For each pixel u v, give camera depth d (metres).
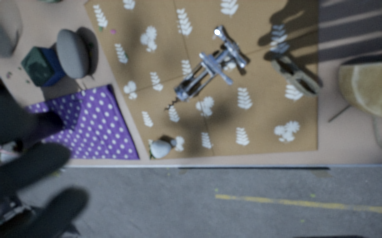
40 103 0.396
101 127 0.349
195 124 0.262
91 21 0.250
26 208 3.593
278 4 0.165
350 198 0.893
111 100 0.303
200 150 0.281
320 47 0.168
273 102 0.206
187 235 1.663
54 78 0.315
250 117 0.225
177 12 0.201
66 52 0.246
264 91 0.204
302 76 0.174
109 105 0.312
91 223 2.522
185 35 0.210
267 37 0.179
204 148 0.276
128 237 2.234
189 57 0.220
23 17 0.299
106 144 0.369
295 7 0.161
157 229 1.838
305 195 0.985
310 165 0.223
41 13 0.280
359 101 0.154
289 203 1.049
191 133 0.273
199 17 0.195
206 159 0.286
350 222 0.954
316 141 0.207
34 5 0.278
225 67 0.208
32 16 0.290
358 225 0.944
